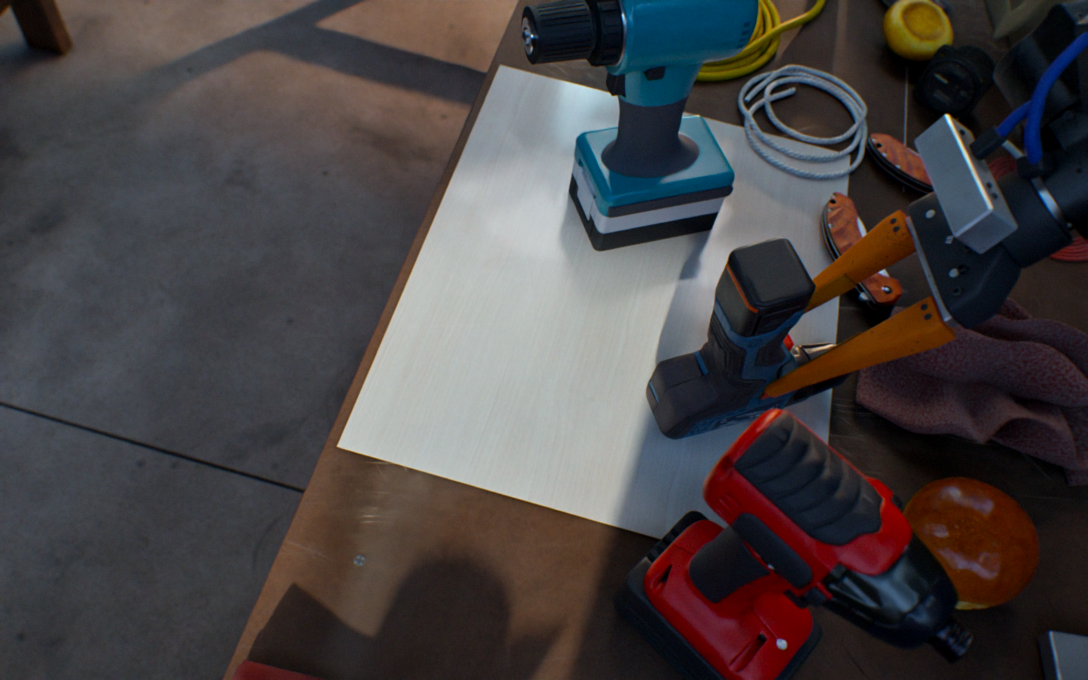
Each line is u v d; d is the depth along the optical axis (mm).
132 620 1332
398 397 674
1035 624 630
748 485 418
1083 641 607
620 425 681
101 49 1980
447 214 777
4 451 1454
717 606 530
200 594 1362
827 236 792
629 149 713
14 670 1279
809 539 406
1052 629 629
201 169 1821
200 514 1430
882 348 569
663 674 585
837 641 609
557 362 706
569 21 587
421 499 634
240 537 1416
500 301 732
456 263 749
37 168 1780
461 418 670
